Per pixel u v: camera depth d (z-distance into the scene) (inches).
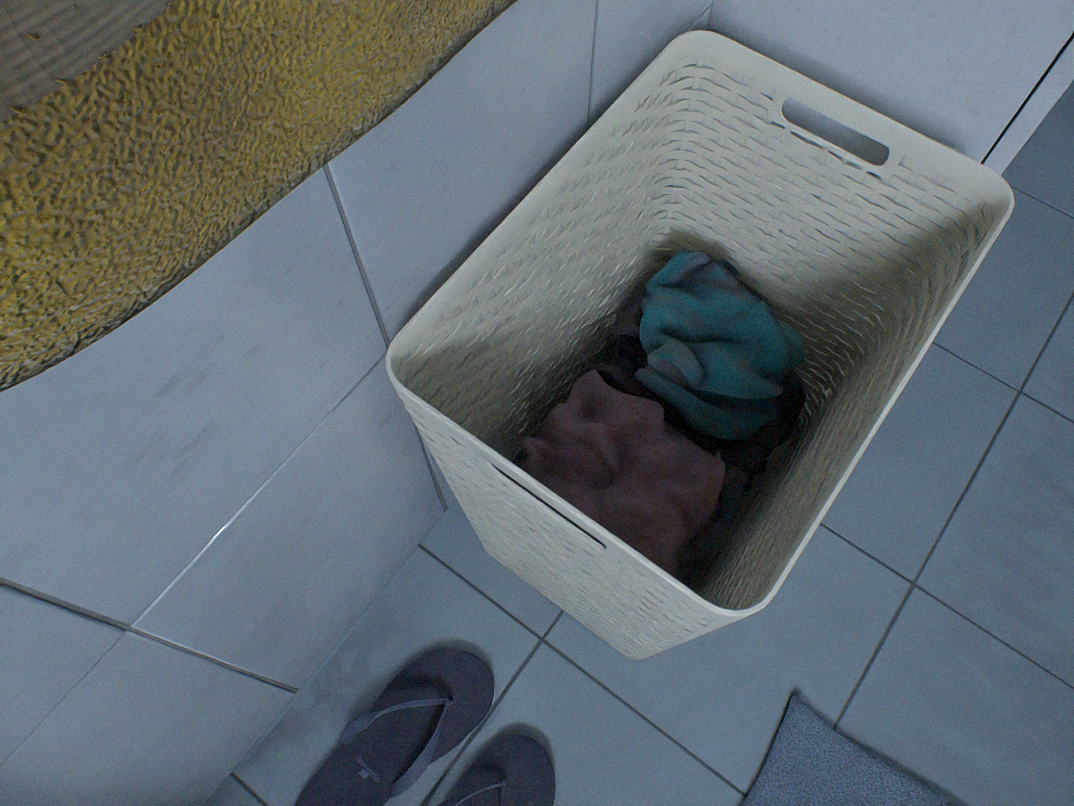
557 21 21.28
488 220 24.51
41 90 6.33
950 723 34.33
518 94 21.73
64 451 15.12
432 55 10.70
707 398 31.20
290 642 30.75
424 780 33.48
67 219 7.32
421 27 10.04
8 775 19.76
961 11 24.65
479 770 33.18
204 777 31.24
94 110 6.83
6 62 5.98
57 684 19.25
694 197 32.34
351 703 34.75
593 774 33.56
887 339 30.06
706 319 31.46
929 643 35.70
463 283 22.88
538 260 26.36
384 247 20.44
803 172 28.09
